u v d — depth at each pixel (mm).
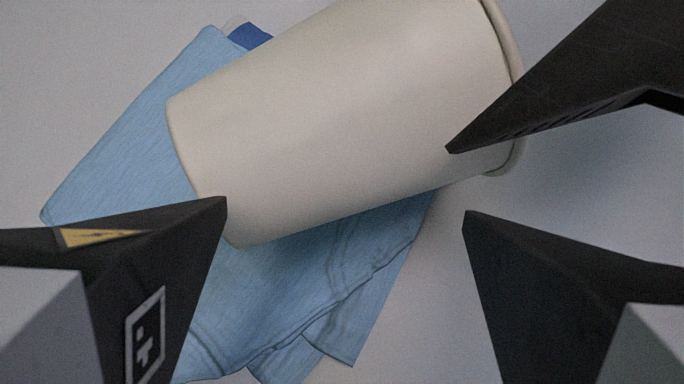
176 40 272
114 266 56
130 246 60
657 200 221
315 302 200
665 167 226
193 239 86
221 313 203
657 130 233
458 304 209
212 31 239
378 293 205
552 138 235
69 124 256
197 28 274
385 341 206
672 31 75
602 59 83
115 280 56
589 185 225
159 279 70
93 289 51
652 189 223
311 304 200
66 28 280
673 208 219
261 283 203
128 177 220
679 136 231
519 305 76
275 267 204
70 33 278
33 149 251
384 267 208
